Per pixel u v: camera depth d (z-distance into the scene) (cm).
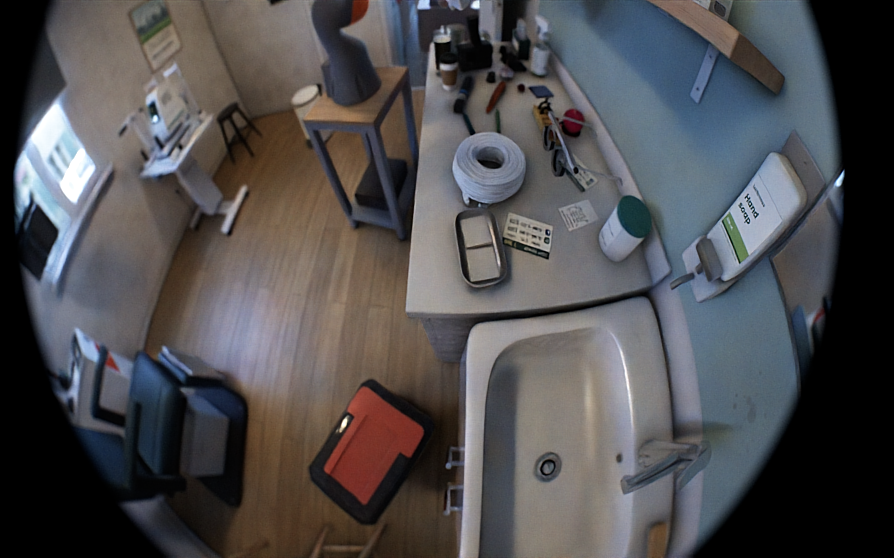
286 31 197.9
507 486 29.5
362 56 92.2
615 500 17.1
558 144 62.3
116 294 75.2
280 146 221.2
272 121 255.0
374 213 143.8
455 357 93.1
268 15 183.1
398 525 55.8
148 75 110.1
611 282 38.8
